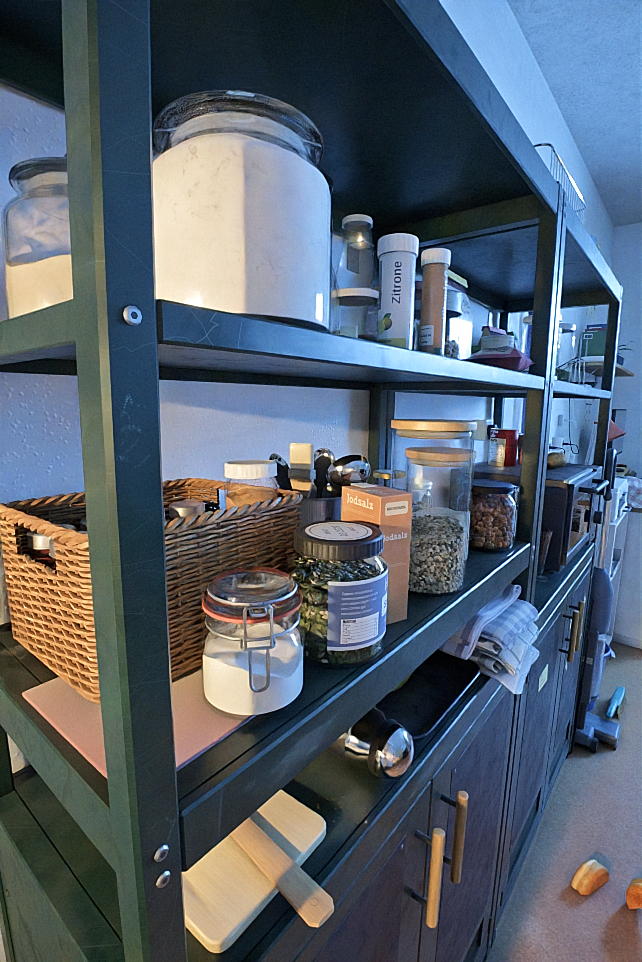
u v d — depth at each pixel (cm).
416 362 43.6
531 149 62.5
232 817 30.9
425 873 62.2
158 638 24.8
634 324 322.0
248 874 40.9
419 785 56.1
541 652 103.2
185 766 31.3
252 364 56.8
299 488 59.4
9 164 47.3
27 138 48.2
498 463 139.9
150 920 26.3
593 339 262.3
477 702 70.3
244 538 45.6
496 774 85.1
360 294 65.5
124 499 22.4
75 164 20.6
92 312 21.0
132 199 21.0
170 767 26.3
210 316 25.2
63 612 37.8
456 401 141.5
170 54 46.6
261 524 46.9
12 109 46.8
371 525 47.9
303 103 54.6
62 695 37.9
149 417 23.0
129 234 21.1
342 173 71.7
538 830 133.8
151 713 24.9
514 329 176.4
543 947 103.2
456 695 68.1
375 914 50.8
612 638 245.3
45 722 35.2
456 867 62.1
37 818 47.2
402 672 48.7
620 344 328.8
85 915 38.0
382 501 49.2
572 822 136.4
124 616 23.1
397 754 50.9
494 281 133.3
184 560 40.1
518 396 158.7
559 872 121.0
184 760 31.3
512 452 138.8
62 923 37.4
